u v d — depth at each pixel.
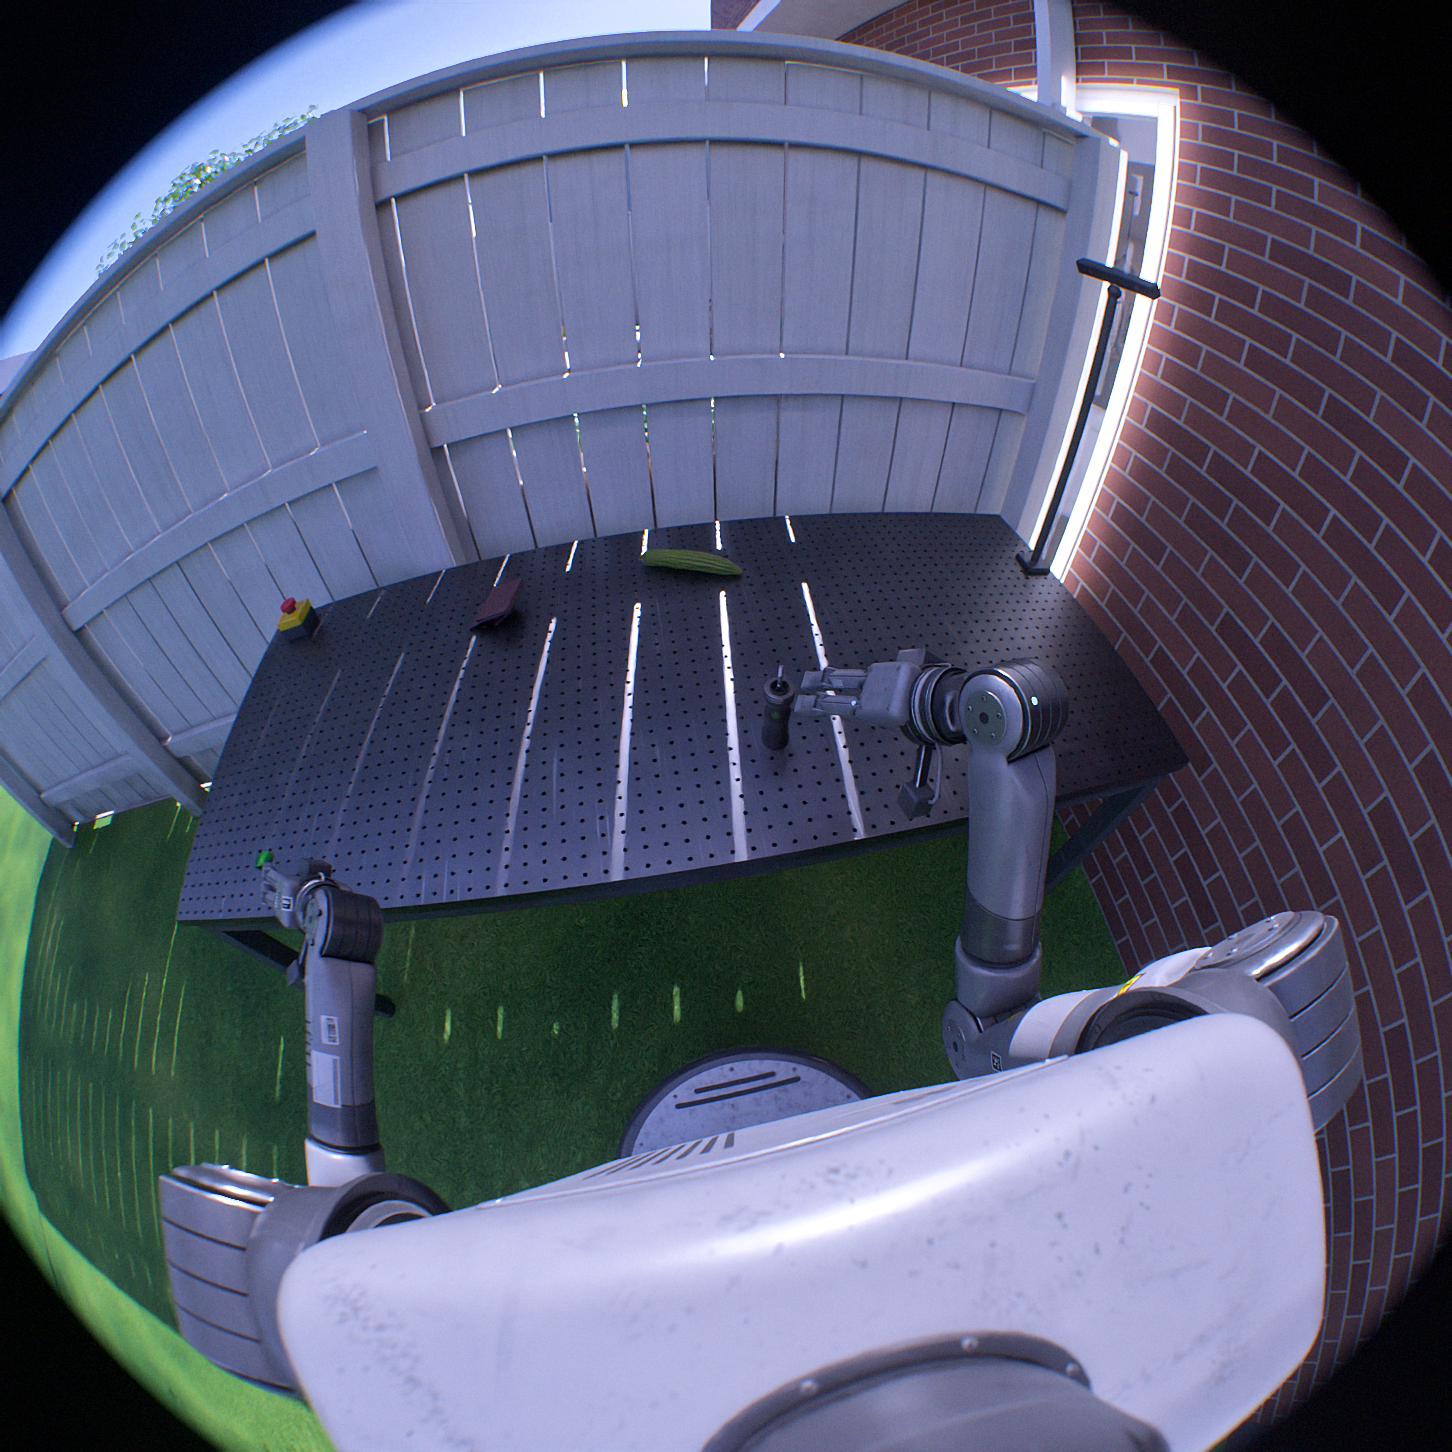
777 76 0.382
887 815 0.689
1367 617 0.429
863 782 0.718
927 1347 0.052
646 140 0.484
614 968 1.276
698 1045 1.170
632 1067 1.136
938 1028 1.175
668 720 0.779
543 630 0.898
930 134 0.472
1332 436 0.370
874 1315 0.058
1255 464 0.575
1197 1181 0.062
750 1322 0.059
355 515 1.007
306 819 0.680
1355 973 0.470
